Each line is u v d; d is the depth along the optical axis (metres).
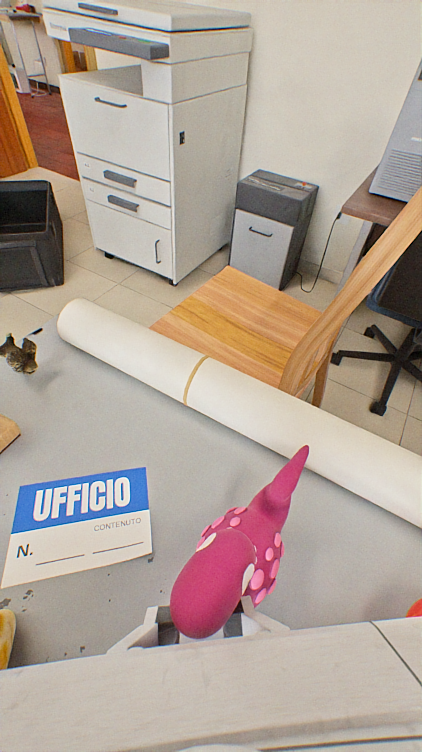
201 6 1.503
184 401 0.333
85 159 1.656
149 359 0.335
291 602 0.250
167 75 1.229
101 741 0.088
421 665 0.105
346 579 0.262
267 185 1.692
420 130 1.009
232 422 0.315
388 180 1.121
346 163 1.693
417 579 0.266
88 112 1.488
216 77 1.439
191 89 1.340
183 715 0.093
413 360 1.703
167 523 0.279
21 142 2.810
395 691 0.096
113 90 1.379
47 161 3.086
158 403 0.358
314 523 0.288
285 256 1.816
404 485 0.266
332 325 0.692
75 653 0.223
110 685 0.105
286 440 0.295
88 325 0.358
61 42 4.204
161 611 0.160
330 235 1.950
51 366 0.380
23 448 0.314
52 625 0.232
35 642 0.226
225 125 1.640
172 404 0.358
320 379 1.338
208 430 0.340
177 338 1.035
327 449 0.284
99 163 1.627
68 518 0.276
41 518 0.275
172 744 0.086
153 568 0.257
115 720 0.093
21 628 0.230
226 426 0.345
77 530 0.271
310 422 0.292
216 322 1.108
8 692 0.107
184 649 0.118
